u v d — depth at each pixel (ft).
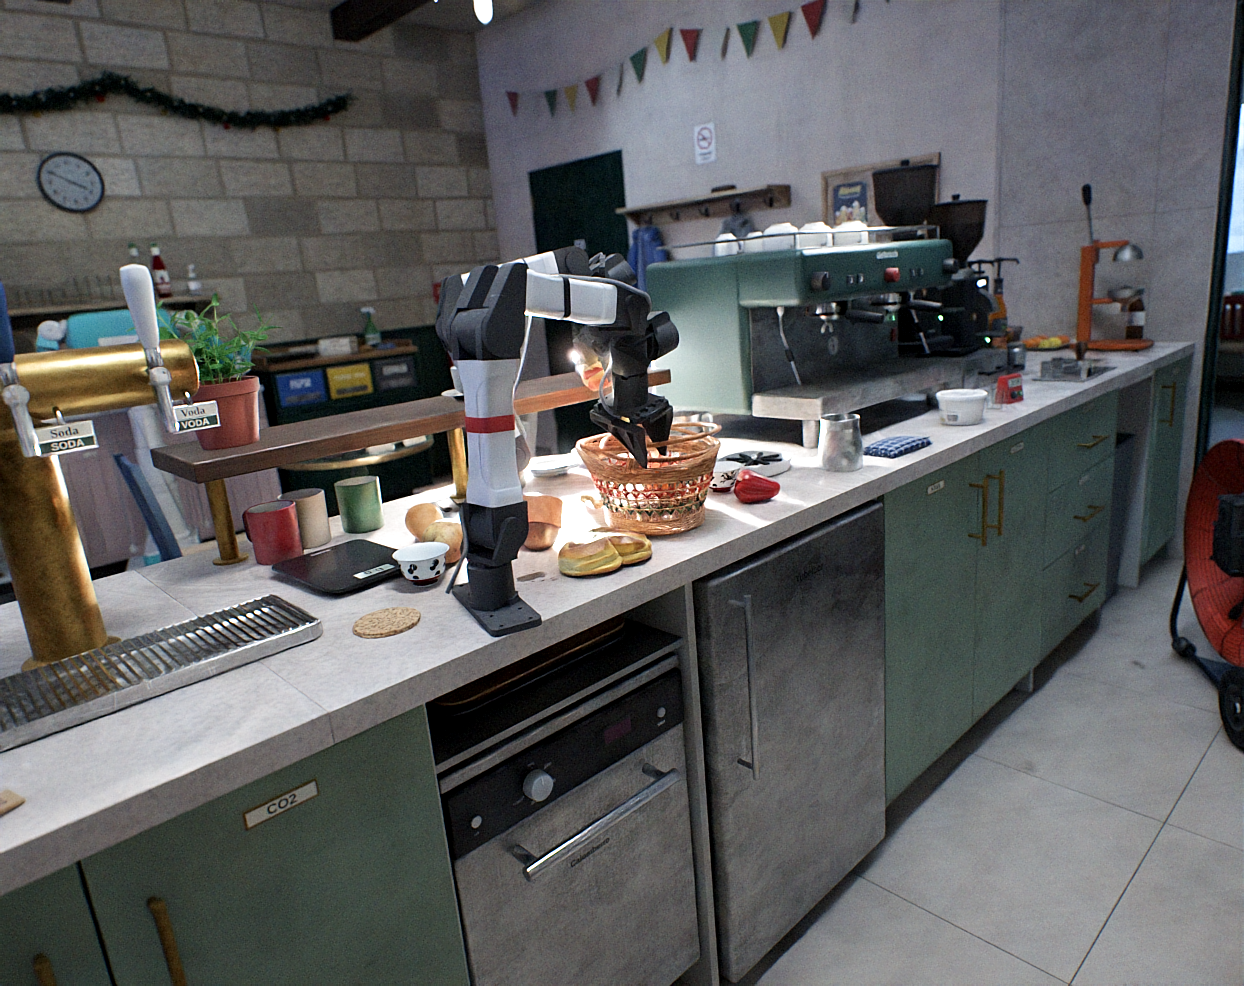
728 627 4.526
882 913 5.669
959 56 11.825
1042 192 11.462
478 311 3.506
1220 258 10.312
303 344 17.521
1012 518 7.236
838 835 5.687
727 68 14.640
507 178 19.732
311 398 16.143
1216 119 9.914
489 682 4.009
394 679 3.172
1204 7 9.752
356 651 3.452
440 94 19.001
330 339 16.666
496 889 3.804
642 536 4.241
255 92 16.280
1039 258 11.690
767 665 4.832
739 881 4.916
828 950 5.404
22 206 13.991
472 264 20.144
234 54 15.933
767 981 5.210
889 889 5.879
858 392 6.506
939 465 6.049
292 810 2.959
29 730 2.907
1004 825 6.426
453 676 3.319
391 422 5.070
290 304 17.264
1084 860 5.997
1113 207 10.894
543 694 3.999
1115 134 10.688
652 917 4.623
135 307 3.300
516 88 18.758
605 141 17.164
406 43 18.278
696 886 4.930
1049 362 8.561
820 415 6.199
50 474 3.401
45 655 3.483
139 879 2.632
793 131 13.996
